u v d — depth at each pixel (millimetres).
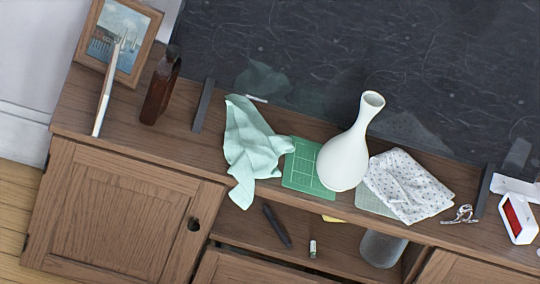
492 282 3094
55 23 3266
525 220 3059
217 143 3043
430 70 2970
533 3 2814
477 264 3059
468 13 2852
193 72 3057
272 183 3001
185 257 3162
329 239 3246
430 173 3188
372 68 2986
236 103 3159
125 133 2978
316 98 3066
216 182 2988
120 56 3076
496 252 3053
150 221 3092
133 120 3017
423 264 3277
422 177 3133
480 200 3127
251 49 2991
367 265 3219
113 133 2967
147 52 3038
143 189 3028
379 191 3068
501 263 3055
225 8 2921
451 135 3094
